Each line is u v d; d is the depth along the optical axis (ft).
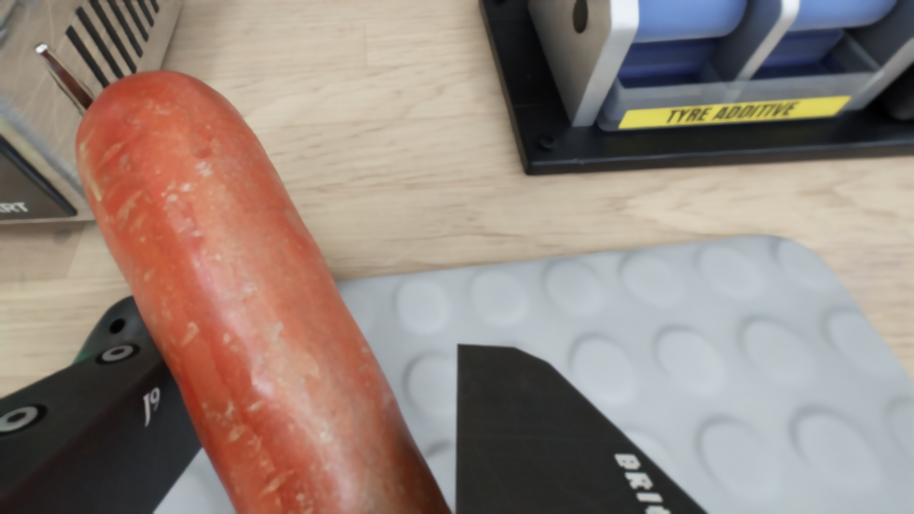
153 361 0.303
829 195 0.658
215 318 0.262
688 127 0.710
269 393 0.242
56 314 0.669
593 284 0.604
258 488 0.235
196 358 0.262
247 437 0.240
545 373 0.256
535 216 0.685
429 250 0.670
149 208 0.291
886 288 0.580
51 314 0.669
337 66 0.914
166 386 0.307
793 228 0.636
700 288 0.588
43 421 0.250
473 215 0.696
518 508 0.173
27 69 0.546
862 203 0.647
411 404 0.544
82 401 0.265
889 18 0.625
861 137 0.670
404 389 0.554
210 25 1.031
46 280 0.702
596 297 0.594
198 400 0.259
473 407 0.232
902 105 0.660
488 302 0.604
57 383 0.287
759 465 0.479
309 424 0.238
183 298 0.269
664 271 0.605
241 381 0.247
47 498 0.219
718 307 0.573
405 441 0.261
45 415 0.255
